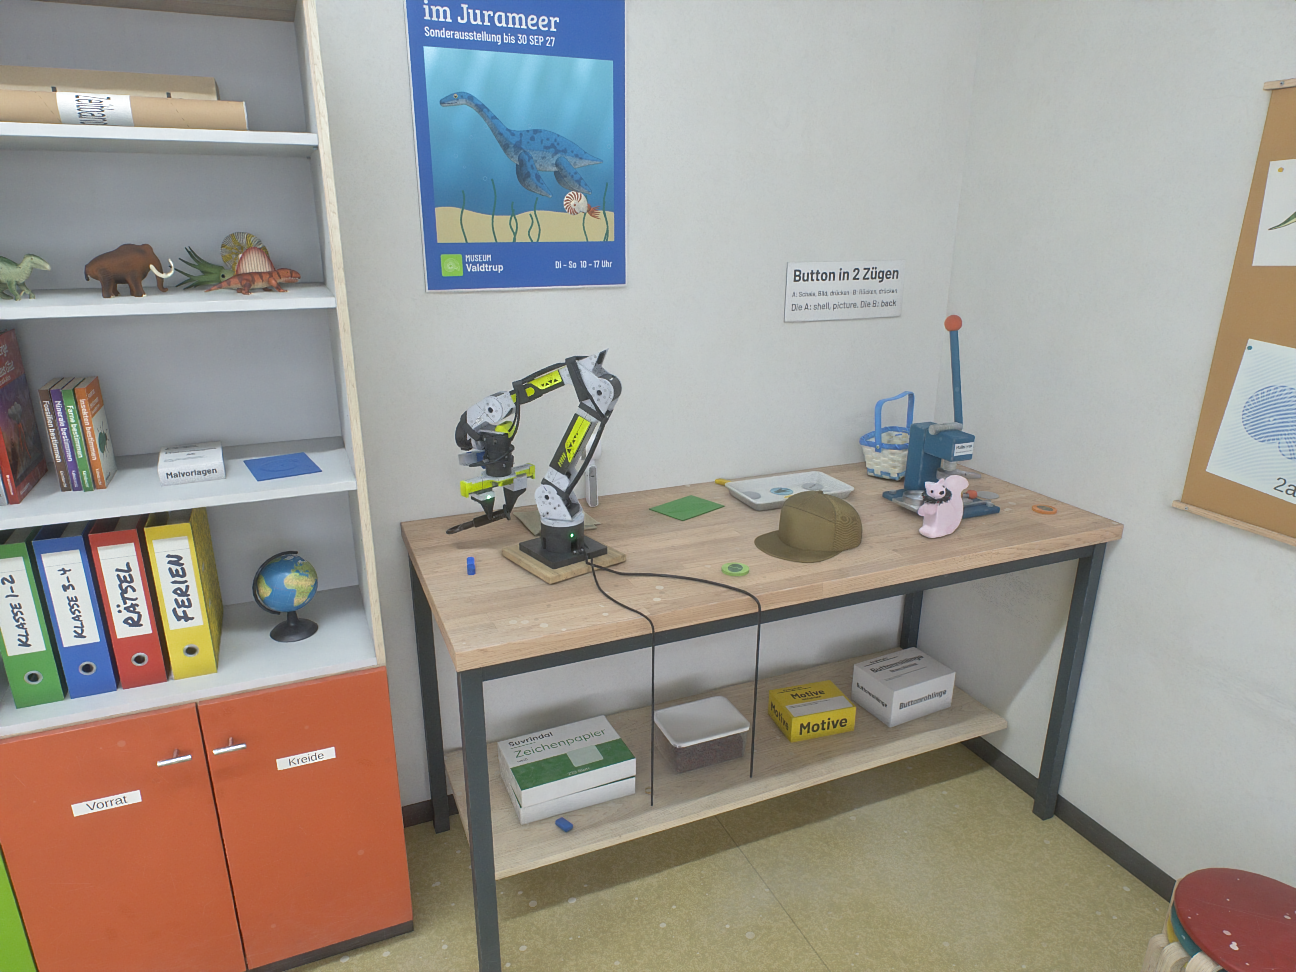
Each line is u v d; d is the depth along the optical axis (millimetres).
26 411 1571
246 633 1804
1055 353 2190
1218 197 1768
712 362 2269
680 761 2184
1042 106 2136
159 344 1727
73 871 1578
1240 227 1735
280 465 1681
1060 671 2233
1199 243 1815
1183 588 1945
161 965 1705
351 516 1957
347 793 1754
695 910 2047
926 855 2225
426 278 1907
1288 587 1734
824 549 1871
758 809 2395
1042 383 2240
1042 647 2349
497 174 1900
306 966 1891
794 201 2223
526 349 2056
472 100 1834
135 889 1636
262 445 1840
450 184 1868
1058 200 2126
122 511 1459
